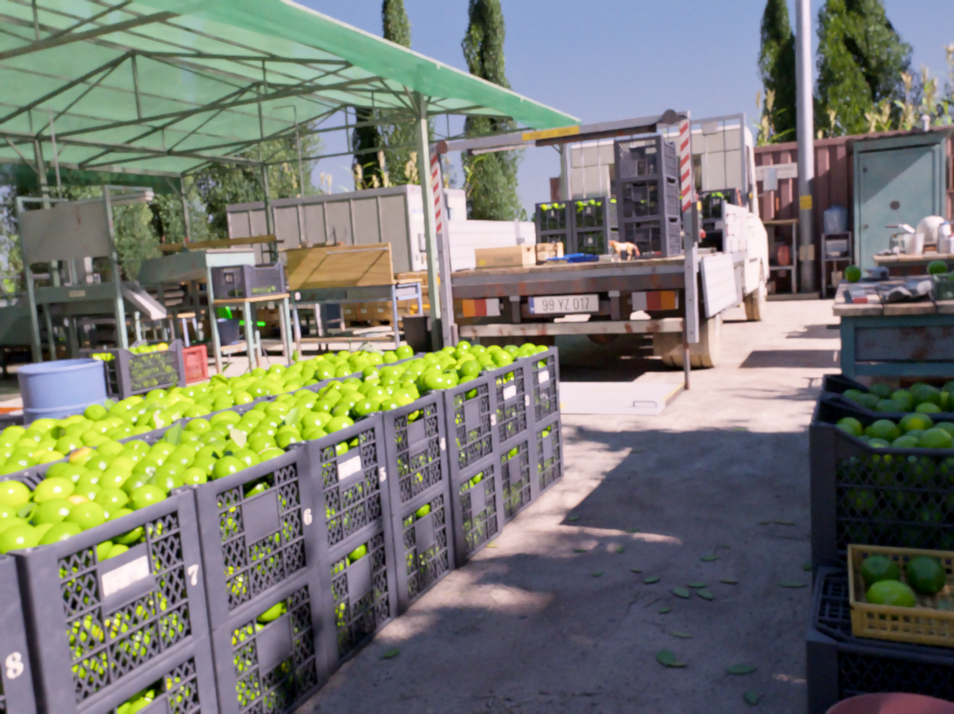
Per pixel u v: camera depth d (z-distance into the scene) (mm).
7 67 9538
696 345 6167
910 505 1736
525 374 3236
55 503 1487
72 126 11895
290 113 13879
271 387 2894
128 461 1838
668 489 3374
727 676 1896
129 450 1909
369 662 2084
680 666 1956
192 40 8451
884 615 1463
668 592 2380
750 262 8751
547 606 2343
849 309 2431
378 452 2243
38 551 1289
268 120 13986
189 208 19194
